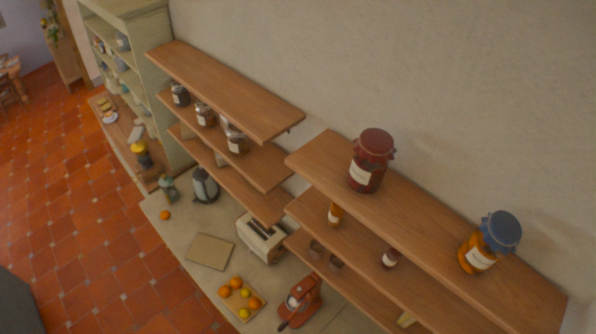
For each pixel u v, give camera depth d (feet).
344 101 3.023
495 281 2.113
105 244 8.663
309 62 3.078
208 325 7.282
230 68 4.285
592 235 1.620
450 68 2.012
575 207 1.678
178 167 7.060
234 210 6.420
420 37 2.056
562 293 1.957
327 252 4.214
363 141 2.396
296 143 4.077
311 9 2.656
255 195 4.863
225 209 6.427
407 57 2.236
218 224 6.164
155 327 7.081
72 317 6.865
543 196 1.875
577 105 1.400
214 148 4.346
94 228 9.023
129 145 7.667
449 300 2.853
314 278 4.183
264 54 3.543
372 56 2.479
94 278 7.820
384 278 3.060
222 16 3.726
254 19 3.313
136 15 4.279
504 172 2.073
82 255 8.291
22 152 11.320
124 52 5.679
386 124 2.778
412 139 2.639
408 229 2.483
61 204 9.555
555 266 2.000
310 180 2.868
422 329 3.417
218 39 4.100
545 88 1.532
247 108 3.542
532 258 2.174
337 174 2.888
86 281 7.714
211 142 4.399
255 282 5.345
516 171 1.984
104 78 9.186
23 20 14.103
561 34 1.282
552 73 1.448
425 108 2.367
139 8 4.135
